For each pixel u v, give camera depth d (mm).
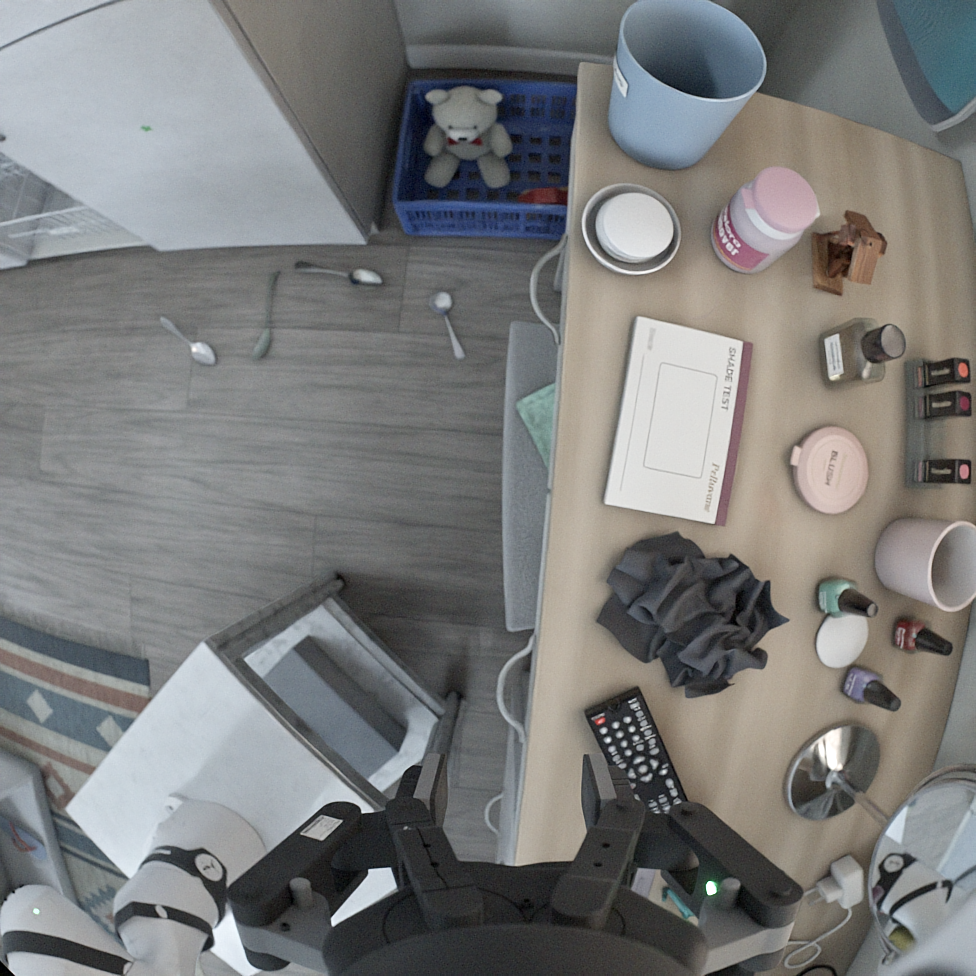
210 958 1270
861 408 500
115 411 1272
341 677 1083
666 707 501
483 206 1093
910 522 468
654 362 490
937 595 445
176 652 1270
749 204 402
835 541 500
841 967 498
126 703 1267
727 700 501
